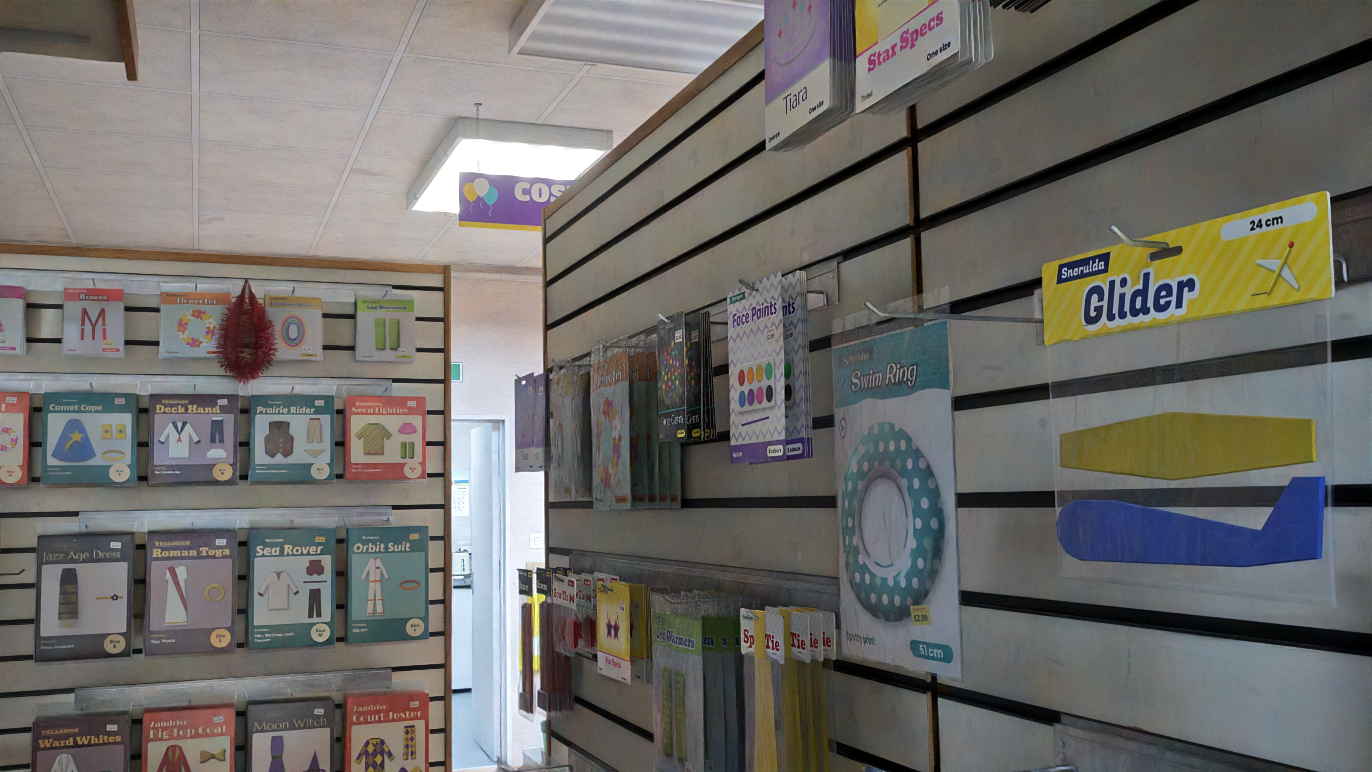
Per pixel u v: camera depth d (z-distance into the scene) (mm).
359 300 3864
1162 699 1018
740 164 1831
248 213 6064
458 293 7405
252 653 3738
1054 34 1160
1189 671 991
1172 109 1017
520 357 7508
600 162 2467
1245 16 947
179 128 4691
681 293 2050
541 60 4045
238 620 3732
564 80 4241
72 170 5239
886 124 1443
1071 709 1124
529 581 2538
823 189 1586
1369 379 843
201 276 3780
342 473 3879
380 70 4108
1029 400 1186
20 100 4337
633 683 2246
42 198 5696
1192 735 987
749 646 1527
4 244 3590
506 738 7290
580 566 2558
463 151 4805
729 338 1599
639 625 1978
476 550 8088
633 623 2006
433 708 3916
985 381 1254
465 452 10896
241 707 3713
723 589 1863
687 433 1792
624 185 2334
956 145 1308
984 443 1254
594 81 4257
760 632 1490
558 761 2700
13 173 5267
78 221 6162
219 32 3753
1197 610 984
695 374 1771
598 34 3630
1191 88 998
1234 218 748
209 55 3942
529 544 7426
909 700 1379
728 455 1859
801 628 1471
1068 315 890
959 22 984
